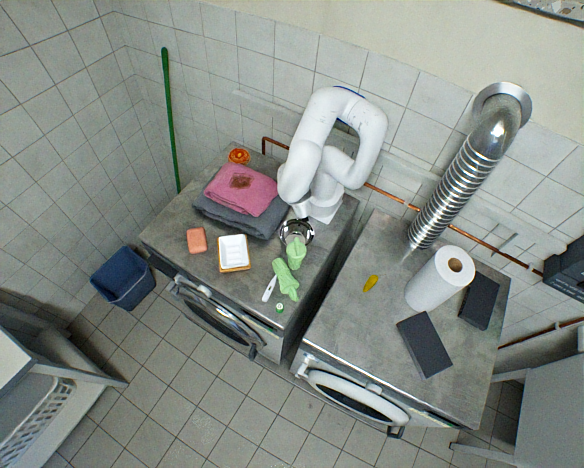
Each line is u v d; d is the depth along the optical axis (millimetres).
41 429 1212
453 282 774
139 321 1787
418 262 1063
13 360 823
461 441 1551
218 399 1601
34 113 1046
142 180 1817
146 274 1726
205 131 1457
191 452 1436
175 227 1058
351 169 863
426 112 845
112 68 1258
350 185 896
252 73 1053
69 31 1020
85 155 1352
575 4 499
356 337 909
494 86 679
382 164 1031
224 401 1599
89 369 1408
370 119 721
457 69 714
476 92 730
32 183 1161
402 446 1529
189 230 1026
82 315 1760
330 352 879
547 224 883
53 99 1087
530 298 1159
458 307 982
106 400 1520
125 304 1697
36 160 1135
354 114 738
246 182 1030
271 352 1378
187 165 1803
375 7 700
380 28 735
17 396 1299
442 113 820
